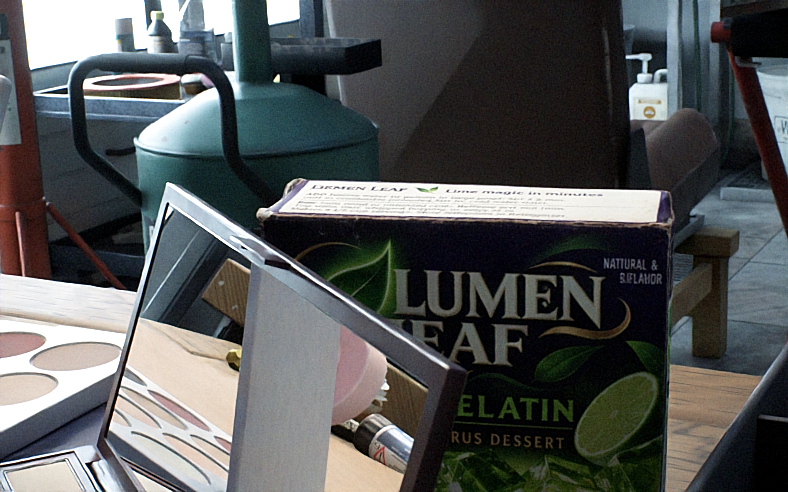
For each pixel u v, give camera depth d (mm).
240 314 265
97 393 377
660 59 4718
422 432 193
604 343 280
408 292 285
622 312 277
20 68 2486
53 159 3323
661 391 282
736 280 3403
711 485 256
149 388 305
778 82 4183
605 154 2264
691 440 345
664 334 278
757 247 3697
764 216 4028
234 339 265
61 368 389
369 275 286
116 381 326
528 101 2285
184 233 305
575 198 290
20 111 2498
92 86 3092
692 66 4669
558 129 2282
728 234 2793
